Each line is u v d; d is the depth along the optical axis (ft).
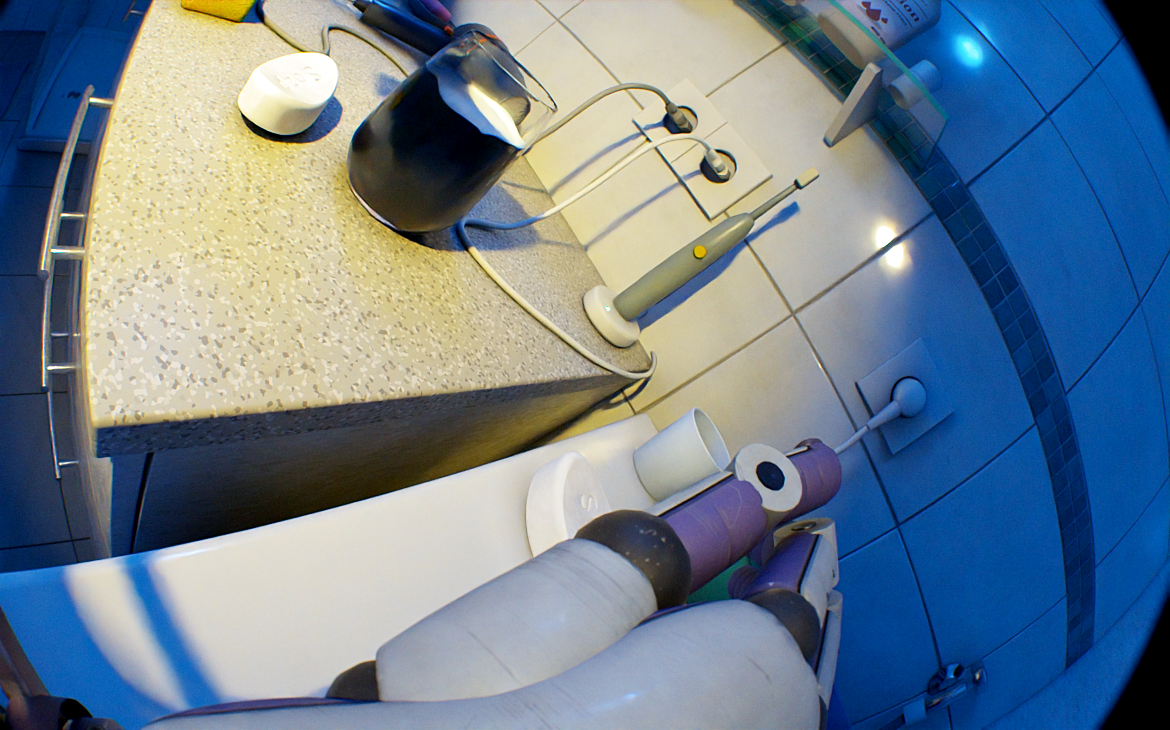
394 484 1.354
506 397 1.033
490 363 0.943
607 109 1.790
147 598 0.296
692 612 0.217
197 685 0.284
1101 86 0.557
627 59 1.735
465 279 1.039
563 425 1.926
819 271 1.439
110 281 0.381
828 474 0.348
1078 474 0.869
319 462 0.816
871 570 1.334
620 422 1.345
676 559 0.257
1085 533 0.806
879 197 1.309
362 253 0.808
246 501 0.797
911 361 1.259
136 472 0.457
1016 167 0.988
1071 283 0.896
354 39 1.301
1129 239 0.653
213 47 0.697
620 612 0.212
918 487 1.263
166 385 0.407
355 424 0.715
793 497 0.316
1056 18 0.612
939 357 1.230
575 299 1.479
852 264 1.379
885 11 0.985
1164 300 0.516
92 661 0.199
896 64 0.891
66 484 1.693
